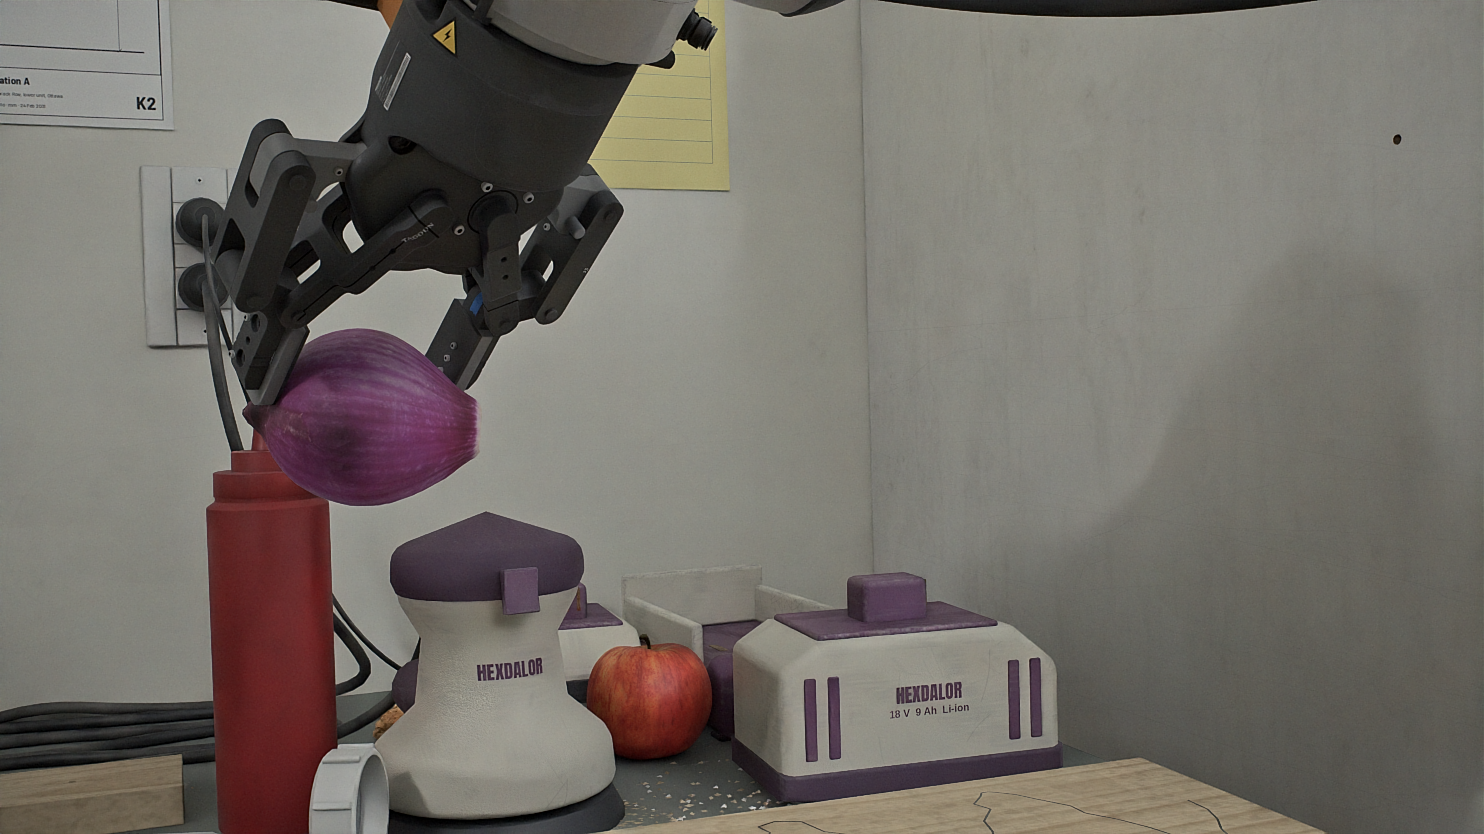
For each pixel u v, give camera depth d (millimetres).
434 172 478
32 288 902
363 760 609
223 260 477
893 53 1077
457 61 440
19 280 899
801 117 1106
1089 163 867
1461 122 628
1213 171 770
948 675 722
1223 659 777
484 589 650
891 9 1078
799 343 1109
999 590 973
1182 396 799
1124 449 847
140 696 931
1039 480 926
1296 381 721
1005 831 600
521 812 645
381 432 508
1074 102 878
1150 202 818
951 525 1026
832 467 1122
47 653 909
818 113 1112
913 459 1072
